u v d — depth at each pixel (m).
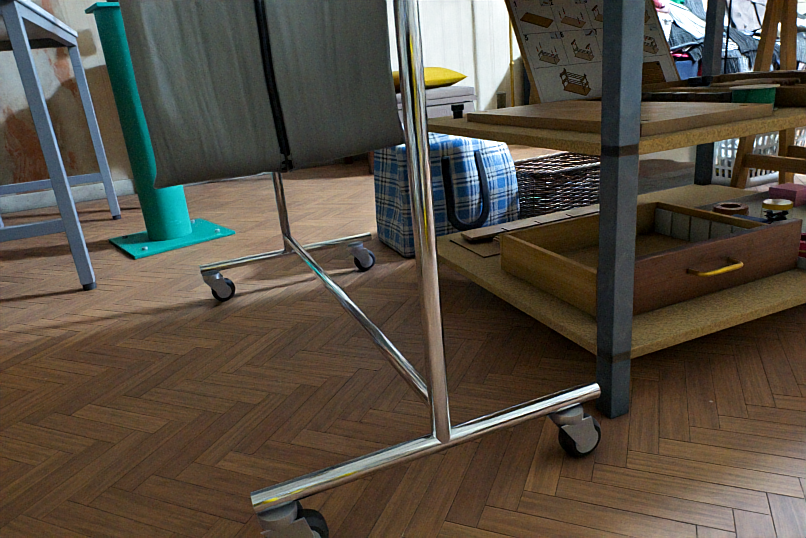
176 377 1.123
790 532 0.640
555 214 1.512
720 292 1.000
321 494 0.769
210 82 1.140
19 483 0.851
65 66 3.011
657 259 0.927
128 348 1.273
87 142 3.141
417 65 0.553
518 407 0.733
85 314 1.501
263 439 0.900
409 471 0.797
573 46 1.388
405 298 1.402
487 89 3.954
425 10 3.647
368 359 1.120
